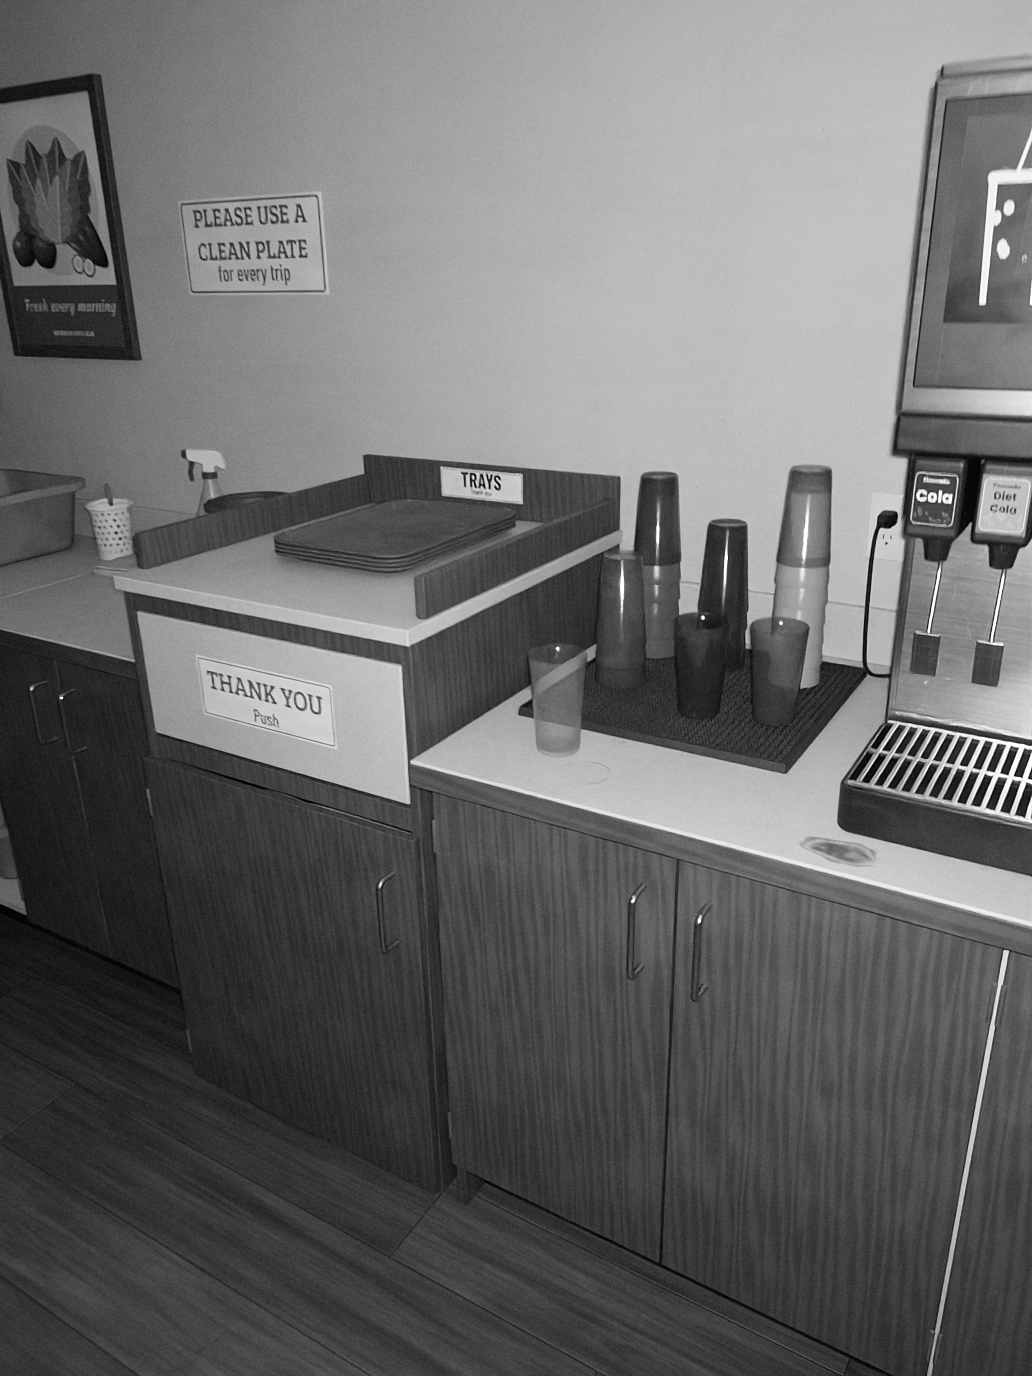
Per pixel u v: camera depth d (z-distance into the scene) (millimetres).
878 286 1701
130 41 2321
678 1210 1599
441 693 1628
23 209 2660
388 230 2138
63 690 2174
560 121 1883
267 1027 2010
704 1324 1679
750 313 1819
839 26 1612
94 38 2370
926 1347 1438
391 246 2146
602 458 2055
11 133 2595
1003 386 1153
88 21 2363
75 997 2470
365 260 2189
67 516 2726
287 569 1838
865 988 1305
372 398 2295
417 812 1639
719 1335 1662
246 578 1789
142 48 2310
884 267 1688
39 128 2541
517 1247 1818
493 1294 1735
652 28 1752
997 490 1186
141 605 1825
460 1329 1679
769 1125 1454
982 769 1330
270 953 1928
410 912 1694
